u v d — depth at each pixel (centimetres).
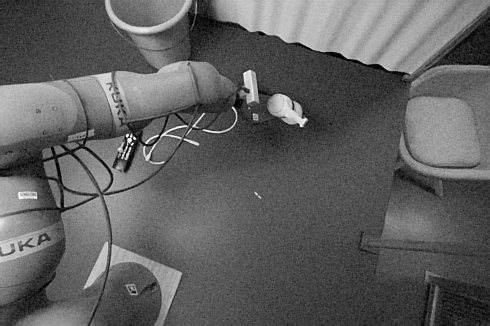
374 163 95.9
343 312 82.3
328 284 84.6
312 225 89.9
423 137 124.8
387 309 146.4
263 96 104.1
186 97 56.4
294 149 97.7
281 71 107.3
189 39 101.2
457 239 156.6
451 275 151.1
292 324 81.5
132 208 92.1
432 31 86.1
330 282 84.8
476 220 159.6
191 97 57.0
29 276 42.8
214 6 108.3
